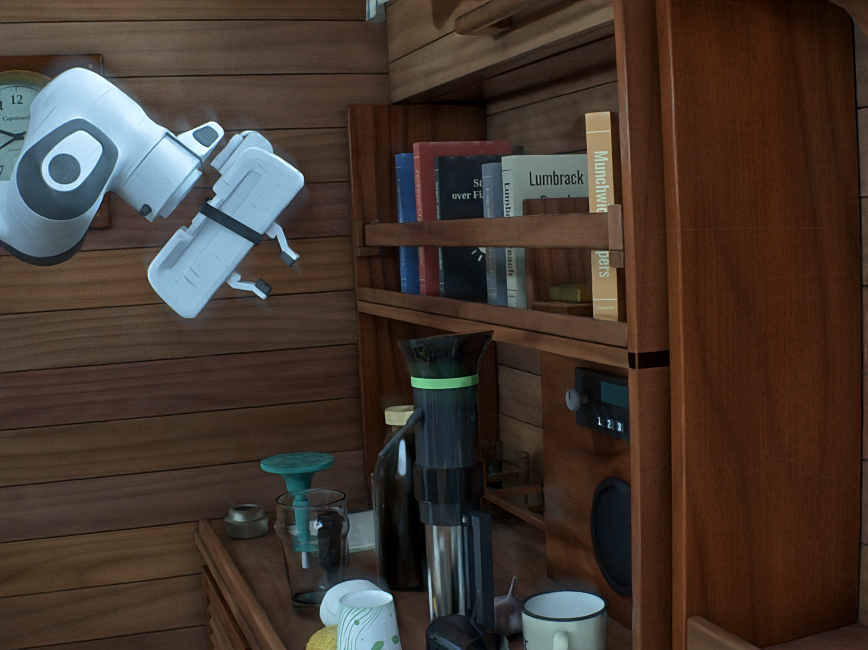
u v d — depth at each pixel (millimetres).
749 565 978
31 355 1621
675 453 956
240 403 1739
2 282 1599
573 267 1384
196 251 1156
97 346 1655
